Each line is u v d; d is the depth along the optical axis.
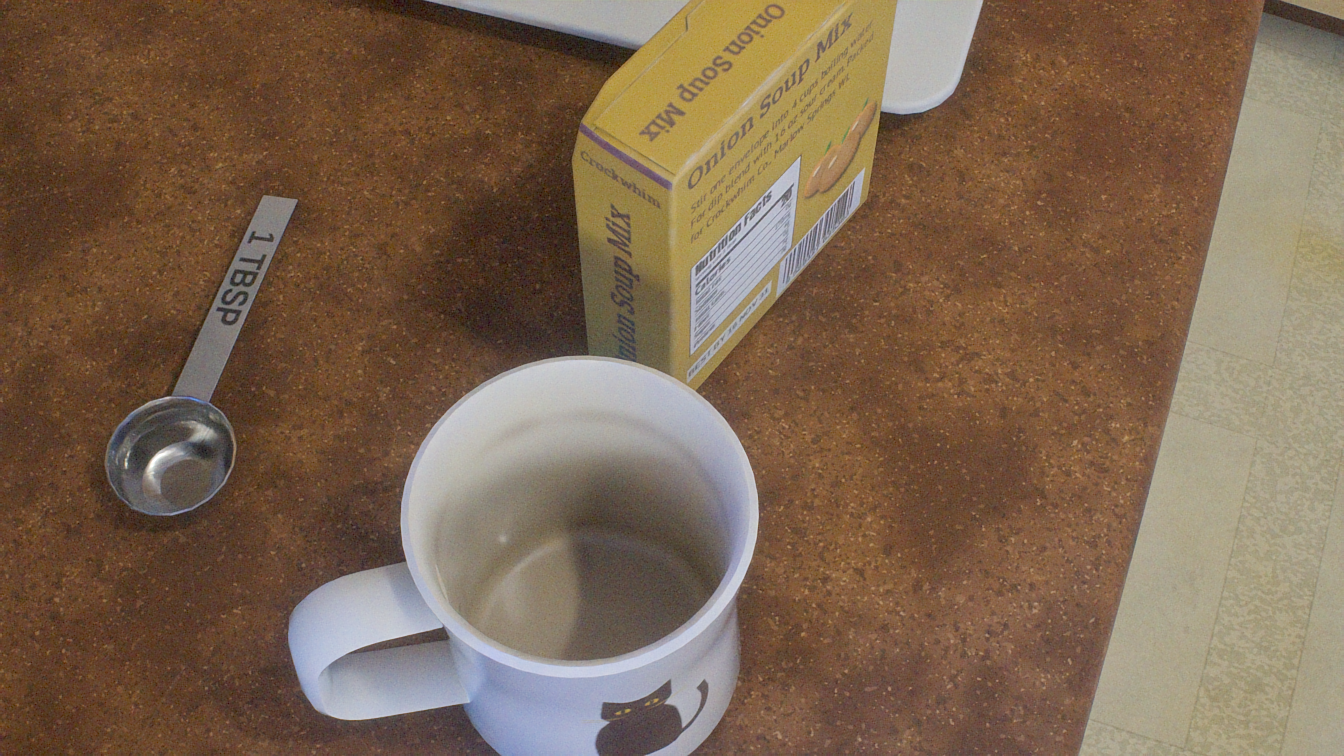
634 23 0.581
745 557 0.405
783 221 0.508
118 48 0.601
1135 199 0.570
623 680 0.400
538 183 0.572
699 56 0.444
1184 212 0.568
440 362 0.541
